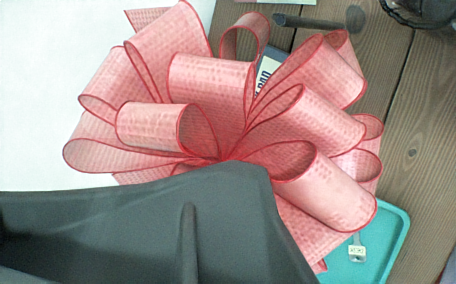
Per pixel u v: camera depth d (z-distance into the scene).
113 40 0.452
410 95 0.428
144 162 0.179
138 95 0.155
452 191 0.417
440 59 0.400
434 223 0.435
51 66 0.400
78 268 0.075
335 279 0.517
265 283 0.086
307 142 0.132
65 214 0.081
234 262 0.089
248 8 0.530
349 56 0.159
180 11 0.137
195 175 0.113
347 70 0.145
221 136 0.157
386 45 0.434
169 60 0.140
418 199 0.443
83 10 0.402
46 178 0.454
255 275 0.087
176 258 0.084
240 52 0.551
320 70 0.142
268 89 0.162
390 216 0.463
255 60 0.149
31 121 0.407
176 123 0.117
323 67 0.141
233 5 0.543
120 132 0.129
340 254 0.512
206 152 0.161
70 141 0.161
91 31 0.422
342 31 0.164
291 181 0.123
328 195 0.124
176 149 0.123
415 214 0.448
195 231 0.087
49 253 0.076
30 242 0.076
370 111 0.460
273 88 0.151
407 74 0.425
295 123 0.134
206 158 0.166
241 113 0.132
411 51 0.418
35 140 0.421
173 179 0.108
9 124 0.386
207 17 0.564
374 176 0.165
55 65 0.404
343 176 0.127
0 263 0.069
